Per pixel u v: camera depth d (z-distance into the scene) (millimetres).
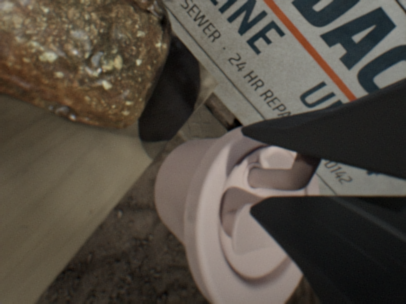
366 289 68
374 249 79
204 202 112
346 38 564
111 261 721
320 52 592
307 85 625
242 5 620
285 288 120
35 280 150
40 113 193
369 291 68
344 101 606
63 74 174
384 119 60
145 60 217
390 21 526
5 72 163
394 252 78
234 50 662
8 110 182
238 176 131
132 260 751
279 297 117
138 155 226
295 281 125
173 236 854
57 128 195
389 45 540
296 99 645
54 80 173
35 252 155
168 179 158
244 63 662
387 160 59
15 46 160
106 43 192
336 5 552
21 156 173
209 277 103
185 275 814
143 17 223
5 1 163
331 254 78
